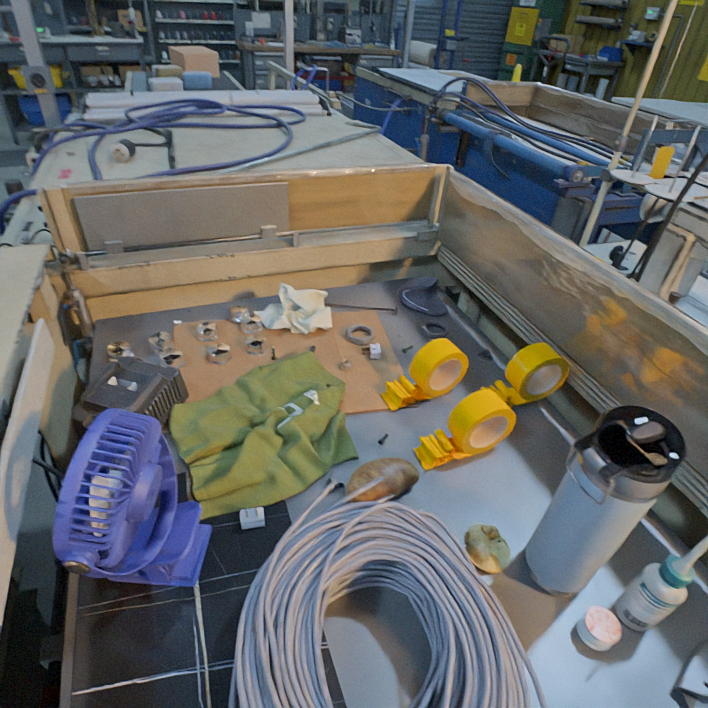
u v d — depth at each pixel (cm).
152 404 67.0
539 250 78.8
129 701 43.5
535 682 40.0
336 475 66.6
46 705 52.4
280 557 48.4
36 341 62.6
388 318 99.5
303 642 42.0
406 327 97.2
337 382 80.8
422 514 54.7
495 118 210.9
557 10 730.5
